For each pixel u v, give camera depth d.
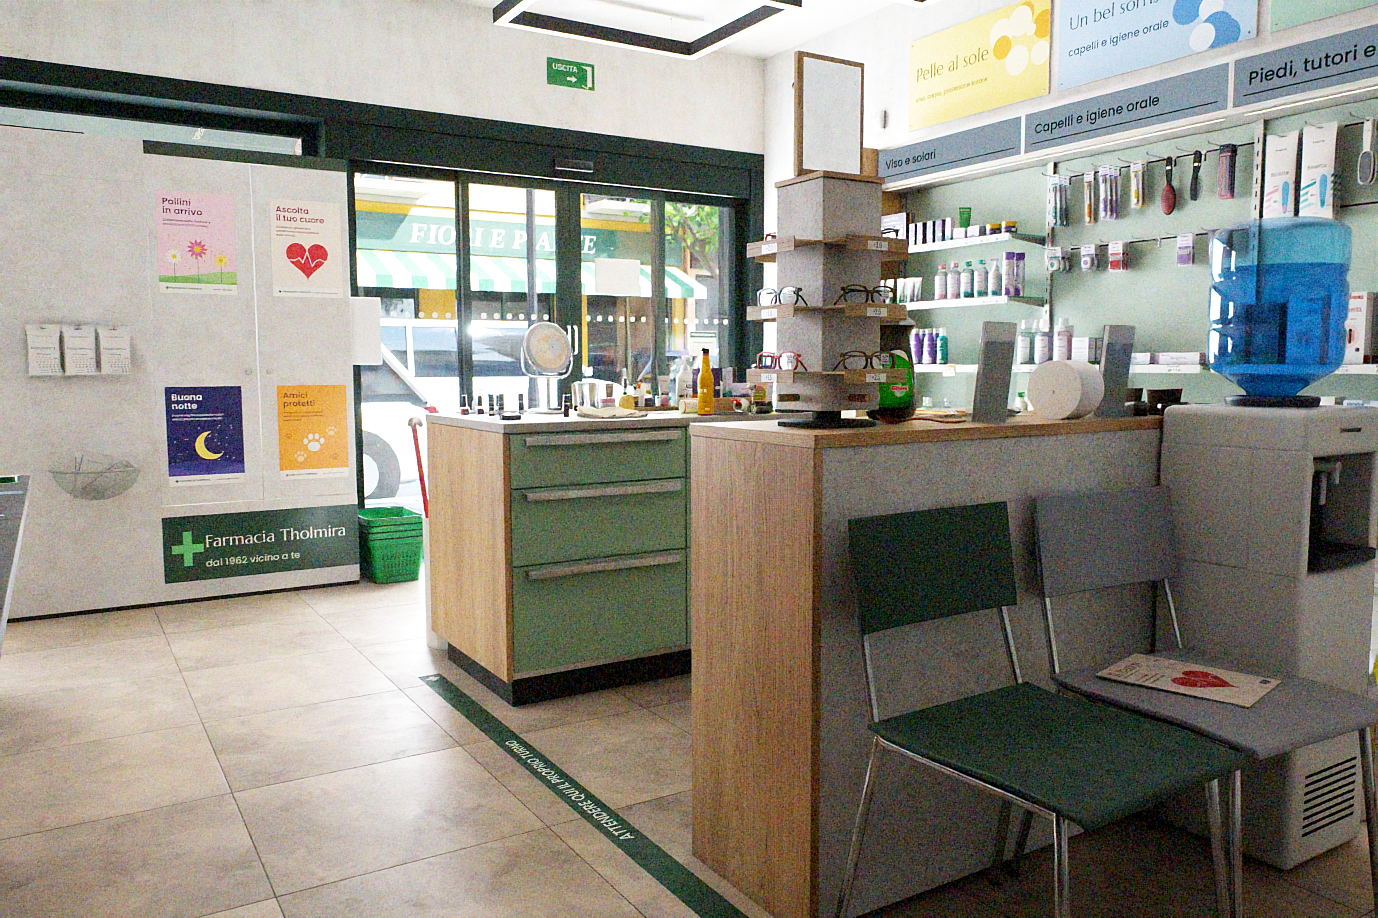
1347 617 2.182
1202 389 4.106
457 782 2.645
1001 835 2.081
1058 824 1.472
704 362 3.483
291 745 2.907
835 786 1.906
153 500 4.548
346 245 4.900
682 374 3.960
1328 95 3.499
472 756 2.824
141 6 4.682
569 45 5.793
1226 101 3.776
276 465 4.809
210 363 4.627
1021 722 1.798
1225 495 2.204
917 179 5.128
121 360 4.408
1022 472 2.111
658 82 6.109
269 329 4.747
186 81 4.790
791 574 1.889
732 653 2.070
